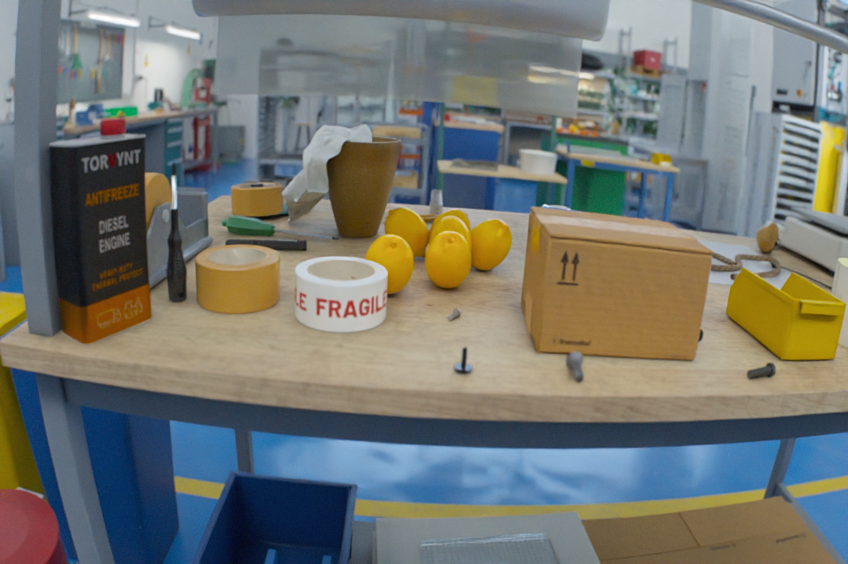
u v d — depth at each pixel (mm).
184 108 7408
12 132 3416
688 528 1343
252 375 533
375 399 541
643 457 2153
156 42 7105
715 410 558
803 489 1883
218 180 7740
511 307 767
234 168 8936
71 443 586
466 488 1942
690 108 7098
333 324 642
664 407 554
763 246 1239
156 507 1386
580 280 610
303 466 1978
